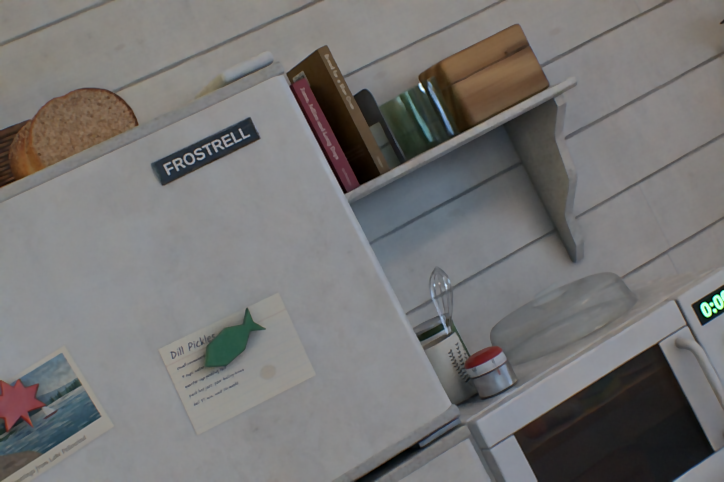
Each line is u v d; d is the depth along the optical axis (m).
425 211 2.474
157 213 1.523
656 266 2.632
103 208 1.502
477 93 2.371
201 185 1.546
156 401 1.492
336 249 1.593
